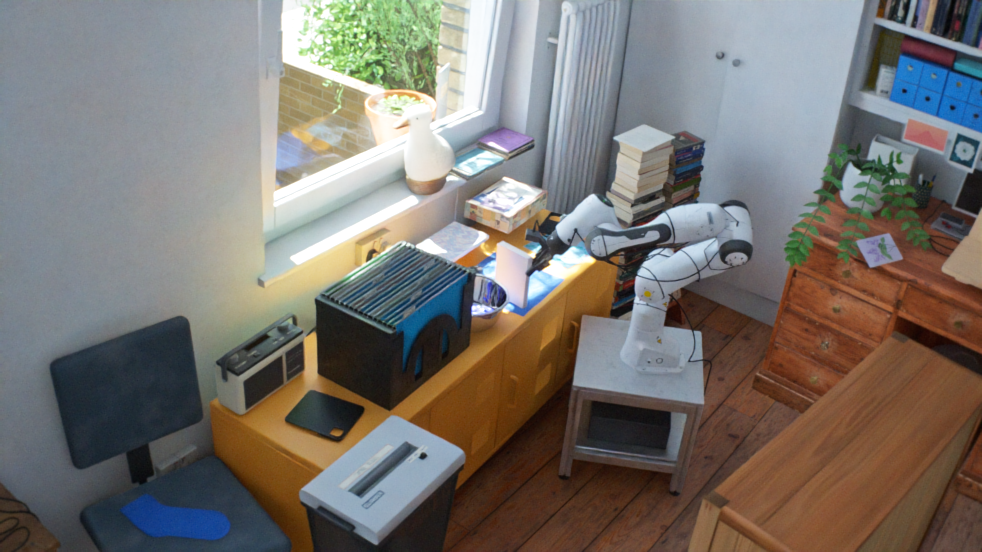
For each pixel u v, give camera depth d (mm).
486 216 3638
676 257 3206
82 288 2466
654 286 3181
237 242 2885
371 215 3396
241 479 2856
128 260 2564
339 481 2397
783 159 4105
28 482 2523
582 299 3643
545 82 3955
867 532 1916
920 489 2211
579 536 3293
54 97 2190
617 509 3415
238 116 2703
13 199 2196
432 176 3502
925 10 3596
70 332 2482
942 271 3468
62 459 2602
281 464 2700
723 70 4133
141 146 2462
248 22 2601
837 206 3840
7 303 2282
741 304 4521
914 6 3614
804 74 3906
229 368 2677
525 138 3933
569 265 3578
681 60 4236
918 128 3781
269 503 2823
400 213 3442
